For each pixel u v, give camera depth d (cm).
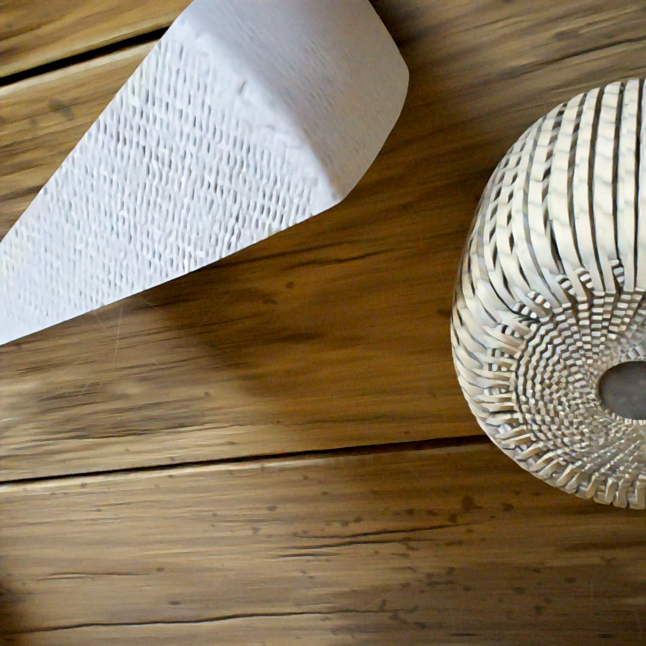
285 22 17.1
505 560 31.4
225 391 30.6
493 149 23.6
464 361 18.8
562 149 18.7
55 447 34.5
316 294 27.5
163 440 32.7
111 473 34.8
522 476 29.2
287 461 31.7
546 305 17.2
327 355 28.7
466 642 34.3
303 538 33.5
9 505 37.1
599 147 18.0
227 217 17.2
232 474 32.7
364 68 18.6
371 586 34.0
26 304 19.6
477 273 18.3
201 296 28.7
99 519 36.1
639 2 20.8
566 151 18.5
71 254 18.5
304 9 17.7
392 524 31.9
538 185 18.1
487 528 30.8
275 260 27.2
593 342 17.4
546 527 30.1
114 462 34.1
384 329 27.5
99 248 18.3
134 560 36.9
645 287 16.4
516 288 17.4
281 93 16.3
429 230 25.3
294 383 29.7
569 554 30.5
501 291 17.6
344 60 18.1
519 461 19.8
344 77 17.8
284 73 16.5
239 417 31.1
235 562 35.3
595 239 16.7
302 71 16.9
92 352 31.3
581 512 29.3
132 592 38.1
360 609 34.9
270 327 28.6
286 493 32.5
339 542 33.1
